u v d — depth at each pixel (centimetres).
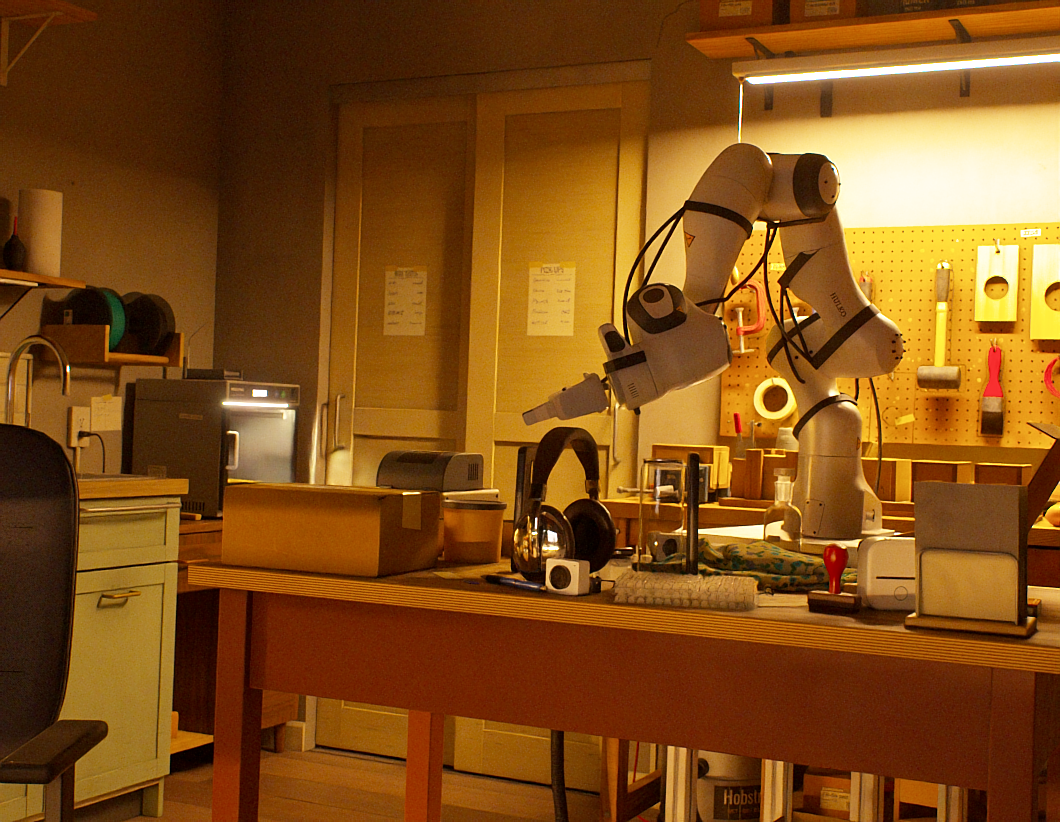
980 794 348.0
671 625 161.8
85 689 352.0
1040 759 160.0
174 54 456.4
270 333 467.1
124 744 364.8
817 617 159.7
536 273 428.2
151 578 371.0
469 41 437.0
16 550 199.7
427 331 448.5
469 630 177.9
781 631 156.2
